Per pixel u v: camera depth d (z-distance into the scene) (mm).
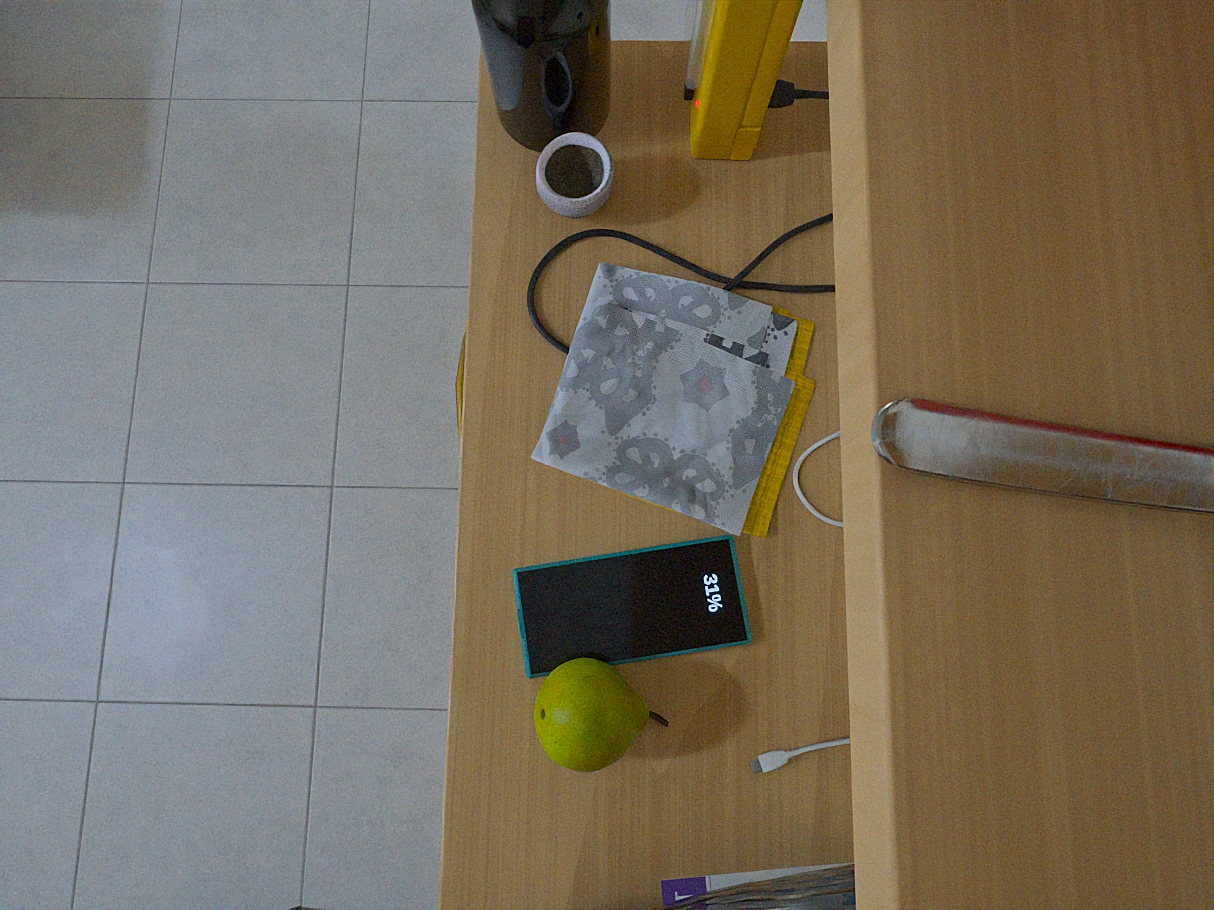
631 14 1611
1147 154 129
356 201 1551
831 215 590
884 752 115
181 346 1507
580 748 471
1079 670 115
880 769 116
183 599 1426
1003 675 115
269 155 1571
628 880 519
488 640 547
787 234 585
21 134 1587
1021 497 120
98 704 1397
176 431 1479
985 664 116
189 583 1431
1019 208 128
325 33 1615
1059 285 125
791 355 575
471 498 564
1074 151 129
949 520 119
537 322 579
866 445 124
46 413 1488
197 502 1455
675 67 618
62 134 1585
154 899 1342
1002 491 120
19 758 1384
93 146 1580
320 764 1374
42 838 1361
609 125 611
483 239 597
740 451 558
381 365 1494
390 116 1581
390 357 1497
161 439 1477
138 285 1529
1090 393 122
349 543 1438
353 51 1607
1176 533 119
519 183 604
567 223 598
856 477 129
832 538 555
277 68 1603
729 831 524
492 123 613
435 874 1342
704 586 541
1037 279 126
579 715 471
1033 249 126
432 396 1482
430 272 1524
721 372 567
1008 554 118
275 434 1475
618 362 565
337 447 1469
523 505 562
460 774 532
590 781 530
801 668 540
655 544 556
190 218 1551
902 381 123
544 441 554
